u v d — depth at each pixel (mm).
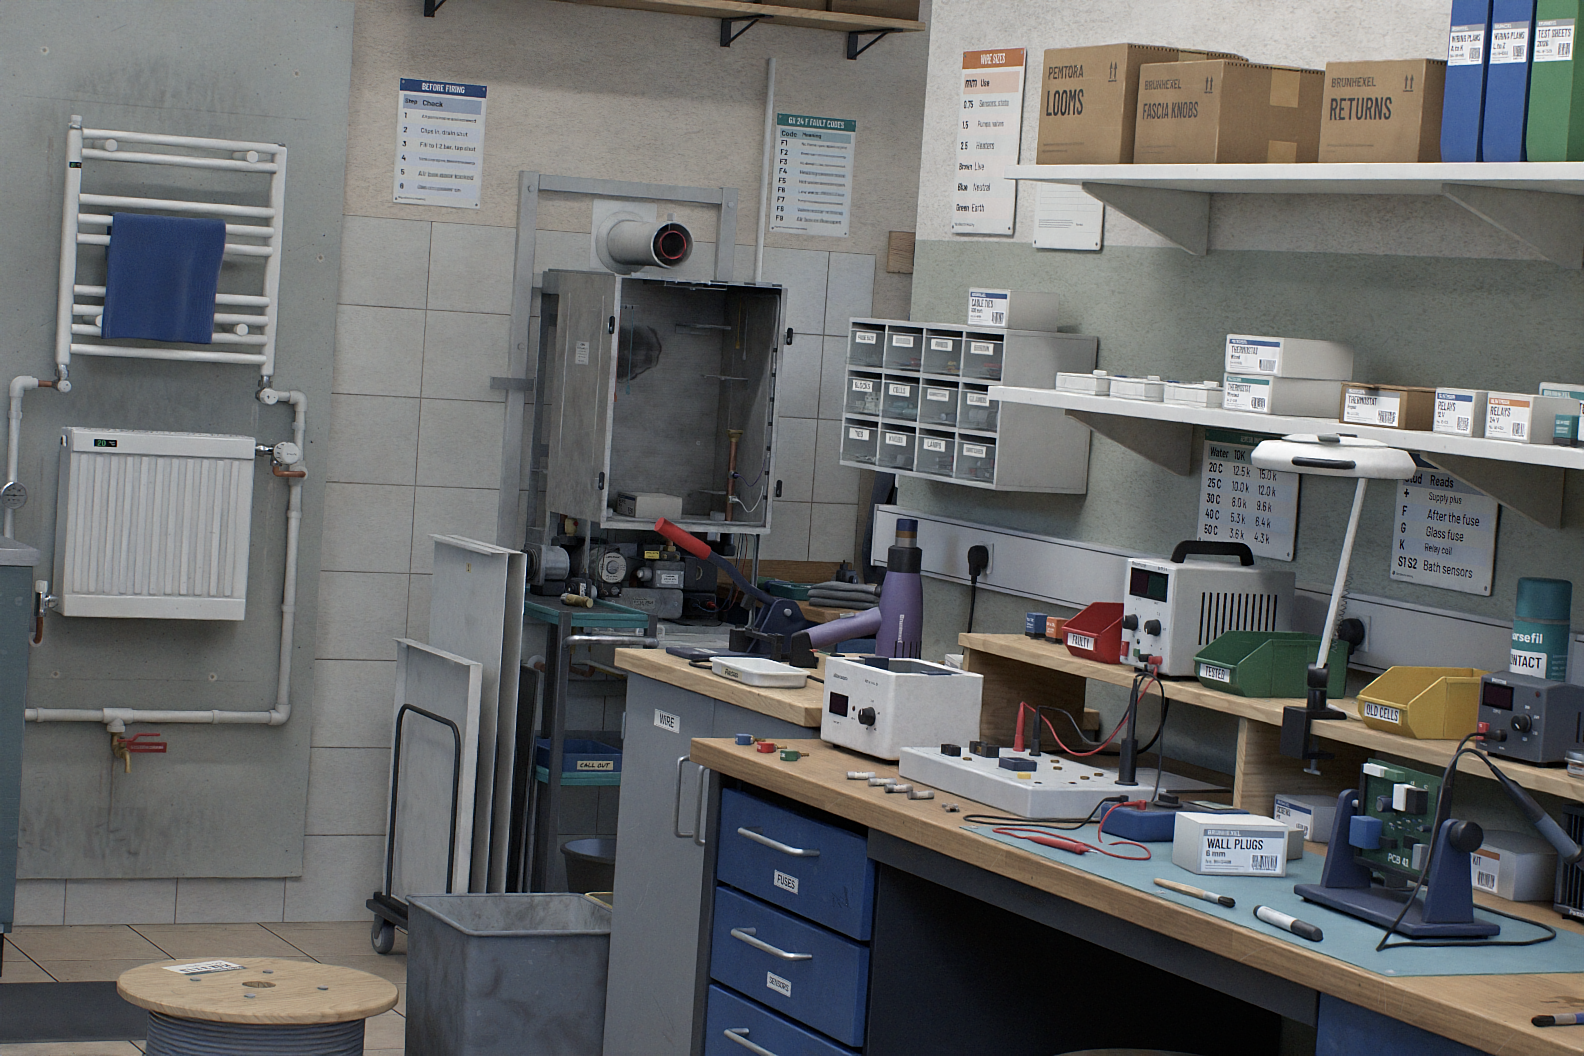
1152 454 5201
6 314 7725
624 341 8227
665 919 5695
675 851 5669
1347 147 4482
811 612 8033
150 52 7808
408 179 8117
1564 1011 3457
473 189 8184
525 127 8229
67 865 7889
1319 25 4973
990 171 5803
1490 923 3832
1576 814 3997
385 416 8141
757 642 5838
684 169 8405
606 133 8314
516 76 8208
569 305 8093
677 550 8248
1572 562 4429
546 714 7982
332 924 8167
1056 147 5155
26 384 7707
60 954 7606
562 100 8261
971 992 4748
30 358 7756
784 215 8521
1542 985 3590
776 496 8052
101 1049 6735
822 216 8563
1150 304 5353
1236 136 4770
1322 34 4965
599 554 8017
